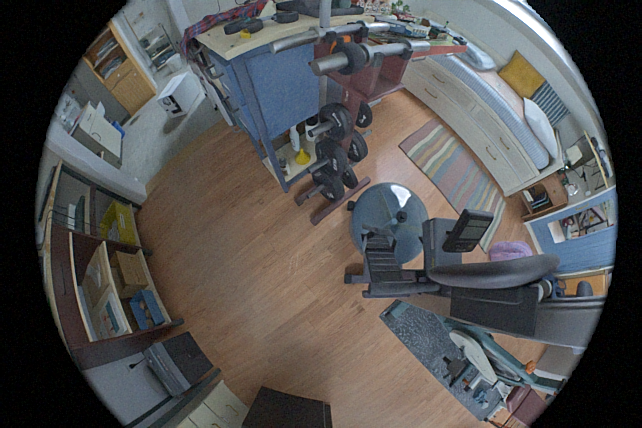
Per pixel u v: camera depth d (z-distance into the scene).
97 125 0.718
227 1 0.427
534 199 1.017
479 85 0.864
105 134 0.865
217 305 0.920
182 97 1.178
